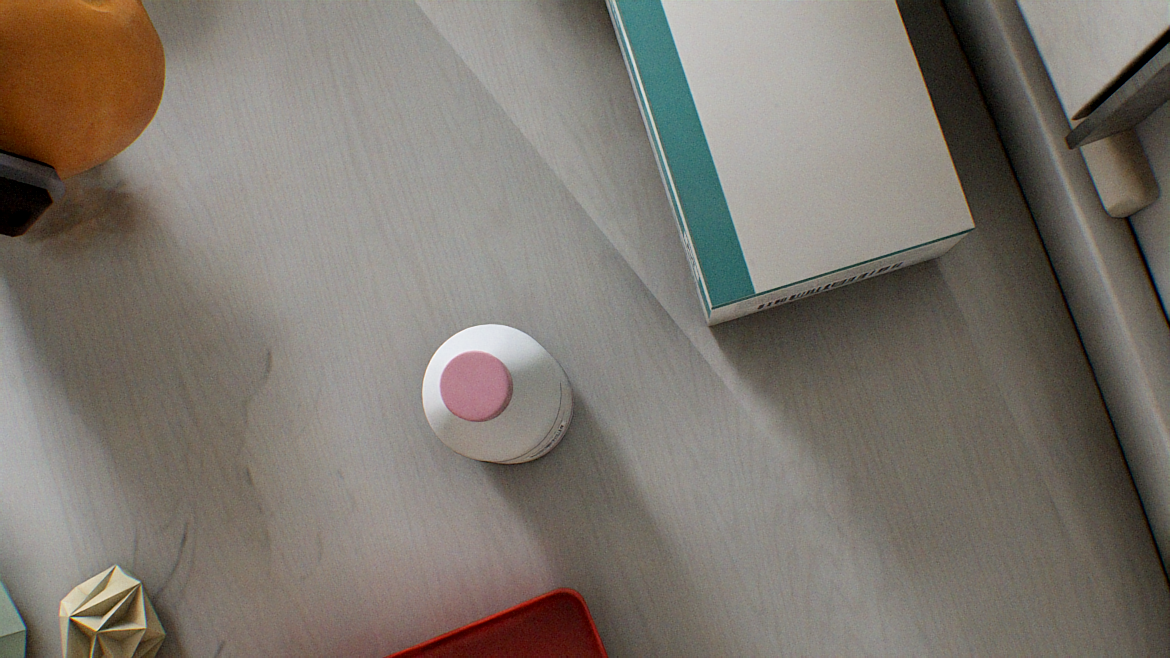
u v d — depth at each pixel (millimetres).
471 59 627
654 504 596
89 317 627
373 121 627
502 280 614
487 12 629
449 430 516
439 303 615
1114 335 543
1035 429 587
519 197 618
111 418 620
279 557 606
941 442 590
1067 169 540
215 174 630
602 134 618
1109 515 580
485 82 625
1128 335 531
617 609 592
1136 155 499
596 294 610
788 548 590
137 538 612
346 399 613
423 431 608
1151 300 531
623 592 593
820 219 535
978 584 581
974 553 583
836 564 587
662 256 609
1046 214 576
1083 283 559
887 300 599
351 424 611
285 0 638
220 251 626
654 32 550
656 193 613
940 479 588
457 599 598
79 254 631
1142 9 401
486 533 600
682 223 557
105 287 628
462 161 622
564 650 590
